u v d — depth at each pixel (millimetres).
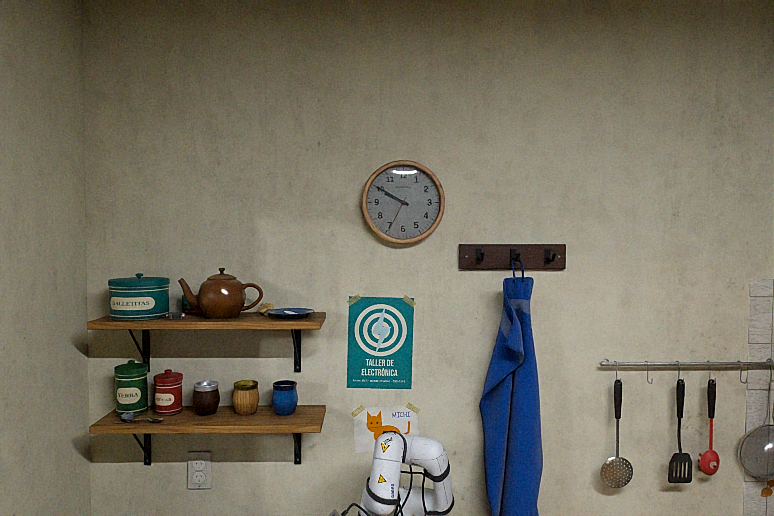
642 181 1881
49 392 1638
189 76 1833
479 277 1882
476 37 1849
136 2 1819
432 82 1852
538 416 1780
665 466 1924
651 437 1919
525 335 1772
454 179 1867
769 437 1842
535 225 1879
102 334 1862
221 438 1885
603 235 1886
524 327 1773
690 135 1878
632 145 1875
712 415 1853
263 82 1839
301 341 1878
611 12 1855
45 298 1617
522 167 1870
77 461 1797
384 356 1886
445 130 1859
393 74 1848
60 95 1694
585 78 1863
